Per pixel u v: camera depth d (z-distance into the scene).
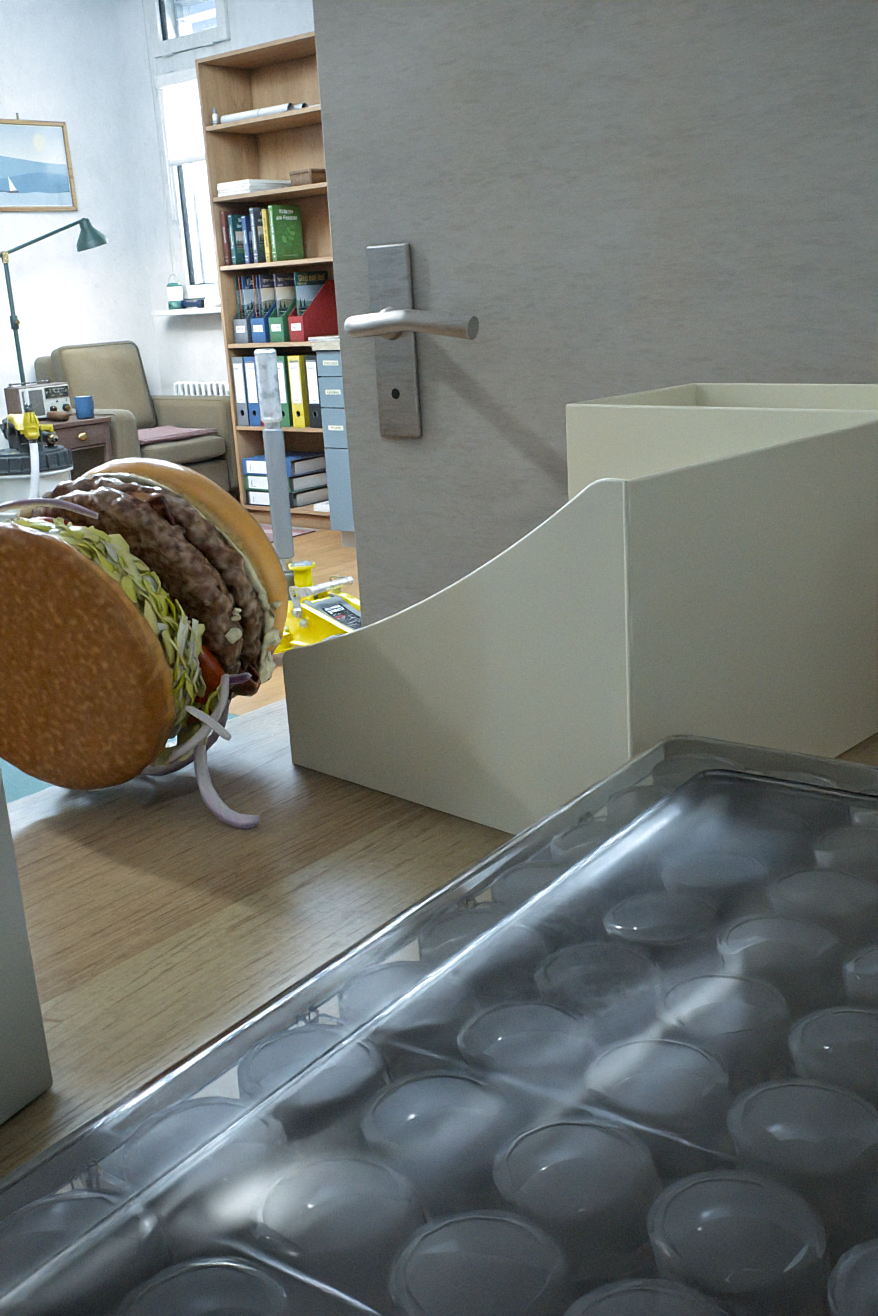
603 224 0.899
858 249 0.799
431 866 0.430
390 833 0.458
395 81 0.972
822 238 0.810
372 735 0.491
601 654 0.402
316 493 6.184
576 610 0.405
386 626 0.470
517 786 0.443
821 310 0.822
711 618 0.422
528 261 0.942
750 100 0.815
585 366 0.936
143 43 6.362
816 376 0.835
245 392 6.065
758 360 0.856
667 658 0.407
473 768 0.456
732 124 0.826
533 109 0.908
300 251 5.851
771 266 0.834
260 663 0.527
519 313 0.958
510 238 0.947
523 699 0.431
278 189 5.598
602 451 0.615
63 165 6.299
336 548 5.523
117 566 0.463
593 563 0.396
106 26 6.388
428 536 1.067
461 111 0.944
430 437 1.039
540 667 0.422
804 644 0.470
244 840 0.460
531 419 0.976
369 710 0.489
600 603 0.398
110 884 0.432
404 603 1.102
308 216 5.933
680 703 0.416
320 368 5.298
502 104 0.922
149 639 0.456
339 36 0.992
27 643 0.472
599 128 0.882
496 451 1.003
